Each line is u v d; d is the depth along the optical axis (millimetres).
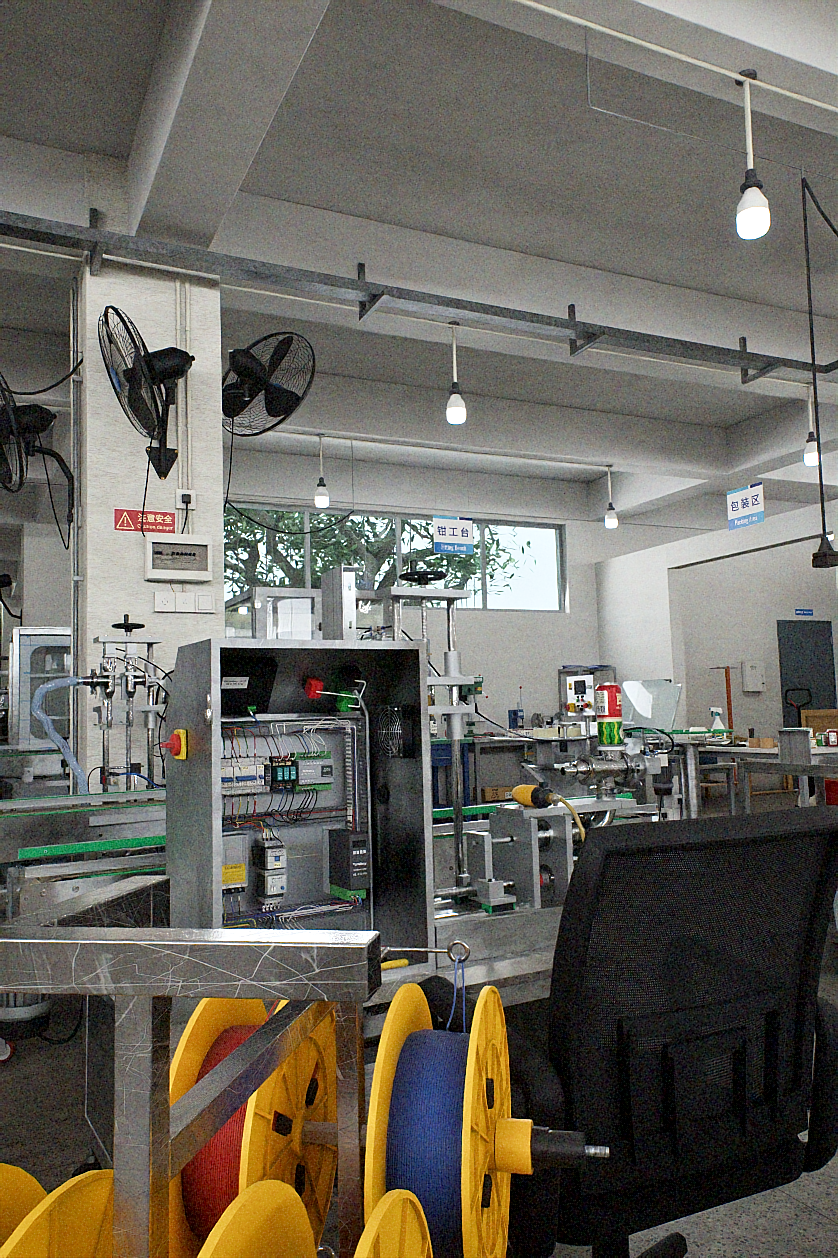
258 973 418
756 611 11529
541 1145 944
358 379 7056
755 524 8391
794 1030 1450
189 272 4341
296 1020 819
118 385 3946
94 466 4074
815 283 5734
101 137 4105
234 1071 703
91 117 3971
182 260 4086
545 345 5430
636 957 1280
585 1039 1276
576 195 4661
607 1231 1270
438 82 3808
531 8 2850
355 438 7128
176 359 4003
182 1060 942
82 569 4186
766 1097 1398
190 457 4240
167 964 427
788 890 1380
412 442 7277
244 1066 713
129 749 3672
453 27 3513
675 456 8343
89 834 3302
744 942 1357
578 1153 937
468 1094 864
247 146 3474
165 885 600
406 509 9568
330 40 3560
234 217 4499
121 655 4049
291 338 4887
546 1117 1218
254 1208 592
